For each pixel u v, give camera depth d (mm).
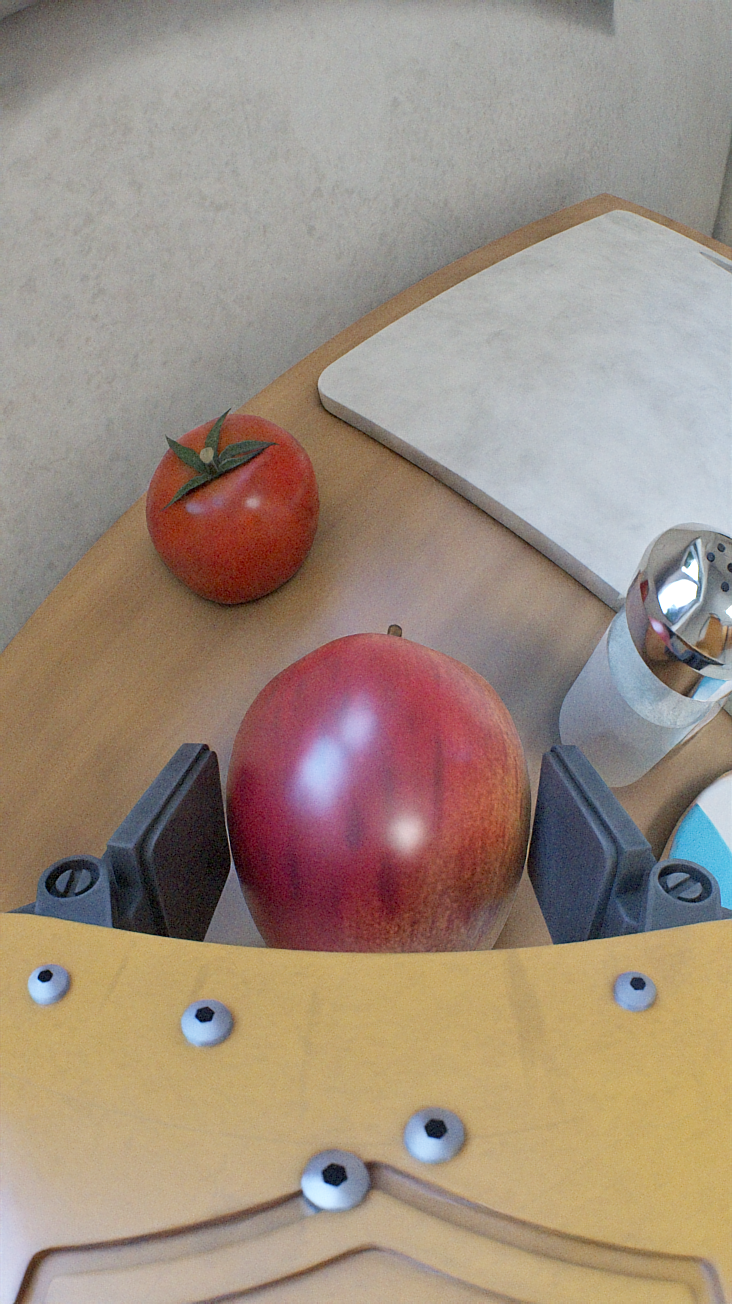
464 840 88
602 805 80
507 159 283
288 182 199
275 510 160
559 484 184
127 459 243
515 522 185
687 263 258
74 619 207
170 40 99
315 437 226
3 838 171
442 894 85
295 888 87
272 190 196
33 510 213
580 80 250
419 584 187
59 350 175
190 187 166
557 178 335
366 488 209
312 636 185
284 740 96
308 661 109
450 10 150
